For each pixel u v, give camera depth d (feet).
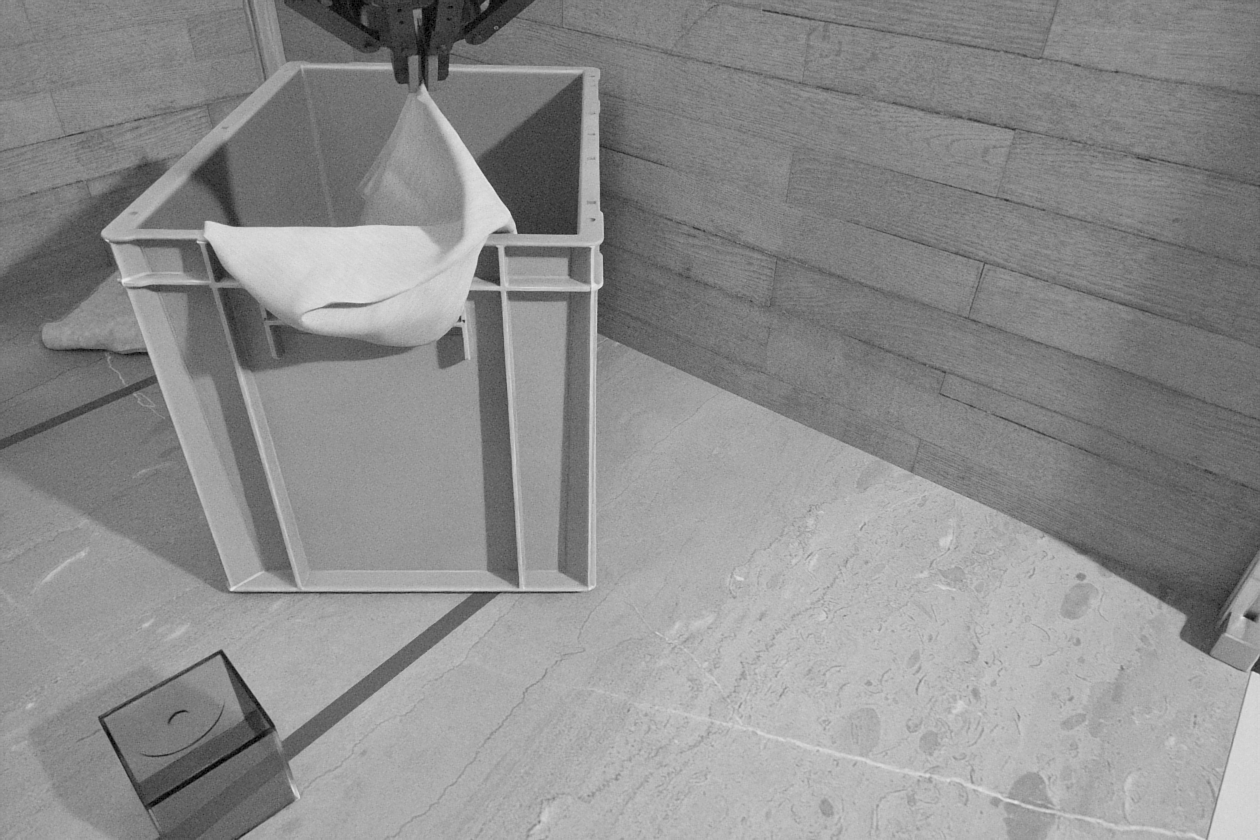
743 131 2.617
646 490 2.686
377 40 1.411
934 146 2.276
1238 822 1.871
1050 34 1.995
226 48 3.820
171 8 3.583
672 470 2.768
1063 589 2.394
